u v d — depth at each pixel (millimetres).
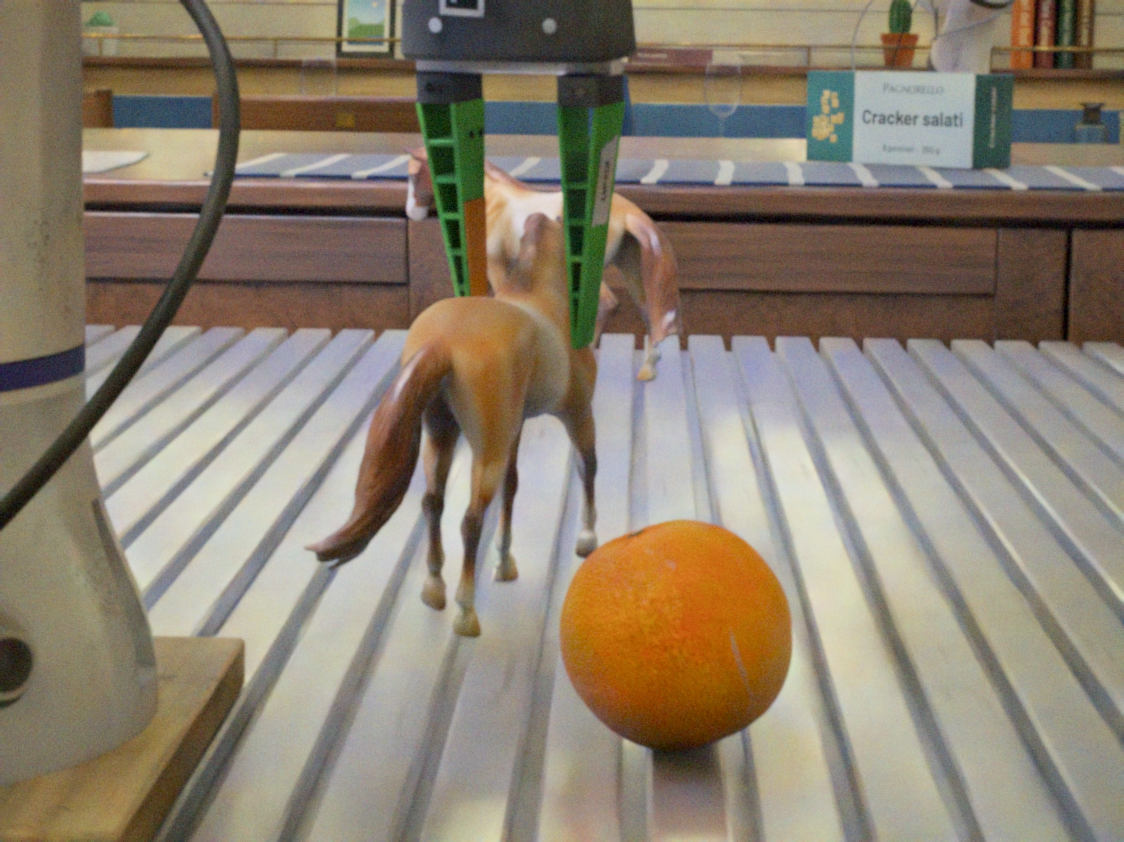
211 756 832
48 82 749
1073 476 1396
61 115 759
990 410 1595
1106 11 6035
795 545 1174
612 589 815
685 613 804
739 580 815
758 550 1161
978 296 2064
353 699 944
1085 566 1165
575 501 1339
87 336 1902
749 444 1528
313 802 819
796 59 6090
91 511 784
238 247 2087
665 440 1464
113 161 2263
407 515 1232
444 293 2082
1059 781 827
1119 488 1330
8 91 733
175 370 1726
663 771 817
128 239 2091
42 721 740
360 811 771
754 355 1844
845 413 1575
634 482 1396
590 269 1043
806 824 764
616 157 1041
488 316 995
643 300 1698
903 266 2057
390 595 1083
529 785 840
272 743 842
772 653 817
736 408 1589
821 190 2050
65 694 747
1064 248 2047
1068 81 5808
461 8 1029
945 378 1737
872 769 822
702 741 822
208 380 1681
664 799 787
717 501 1279
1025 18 5839
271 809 772
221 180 709
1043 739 863
